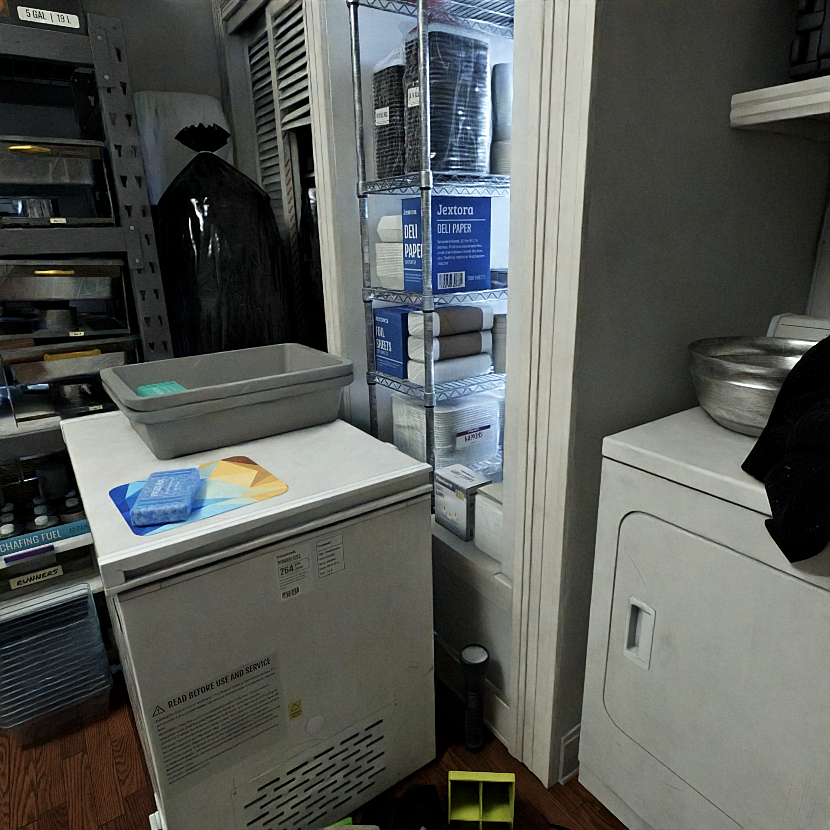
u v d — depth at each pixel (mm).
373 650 1234
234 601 1013
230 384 1273
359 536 1138
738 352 1235
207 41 2213
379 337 1797
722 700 986
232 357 1637
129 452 1319
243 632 1039
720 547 937
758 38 1145
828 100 1011
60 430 1596
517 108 1073
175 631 963
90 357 1625
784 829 937
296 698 1145
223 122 2095
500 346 1736
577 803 1347
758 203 1293
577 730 1381
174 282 1817
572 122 965
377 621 1220
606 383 1130
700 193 1158
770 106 1087
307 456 1271
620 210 1031
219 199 1771
